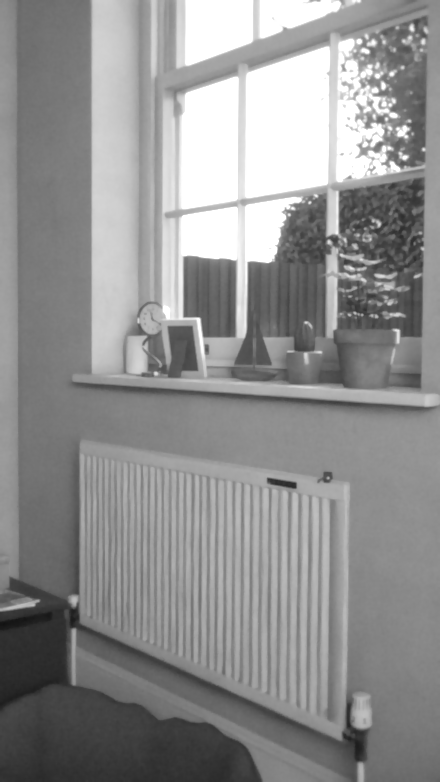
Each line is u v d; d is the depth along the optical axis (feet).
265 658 7.450
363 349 6.880
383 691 6.829
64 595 10.363
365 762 6.983
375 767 6.908
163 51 9.965
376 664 6.874
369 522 6.889
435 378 6.395
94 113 9.677
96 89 9.679
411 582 6.602
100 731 7.194
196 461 8.062
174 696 8.758
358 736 6.668
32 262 10.722
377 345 6.873
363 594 6.954
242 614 7.638
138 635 8.818
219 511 7.831
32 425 10.826
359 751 6.669
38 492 10.758
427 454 6.464
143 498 8.686
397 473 6.673
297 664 7.180
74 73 9.906
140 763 7.184
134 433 9.220
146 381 8.781
